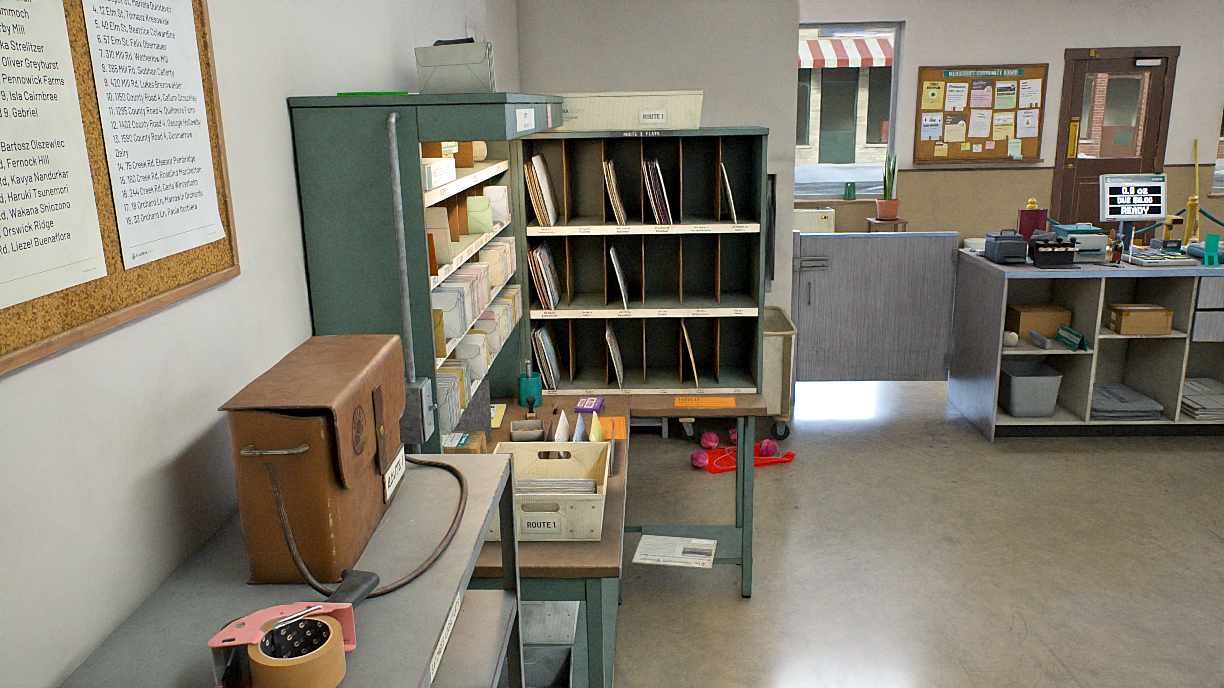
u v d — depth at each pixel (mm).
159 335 1300
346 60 2119
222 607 1199
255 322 1616
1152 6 9188
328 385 1266
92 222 1120
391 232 1820
